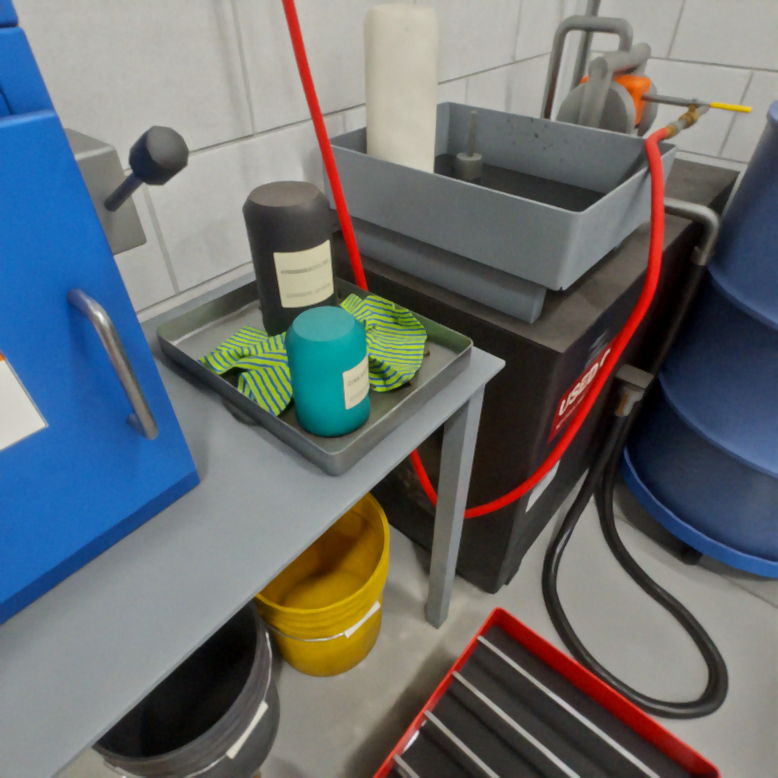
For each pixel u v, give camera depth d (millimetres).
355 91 940
